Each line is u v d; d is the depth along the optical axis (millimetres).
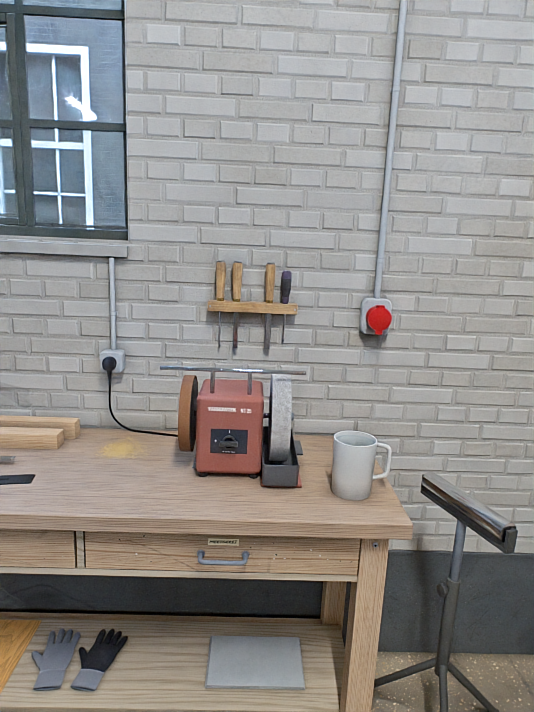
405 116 1520
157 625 1725
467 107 1521
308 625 1756
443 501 1505
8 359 1657
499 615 1914
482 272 1629
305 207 1575
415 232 1598
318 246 1599
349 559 1250
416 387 1712
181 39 1464
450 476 1783
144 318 1638
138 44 1465
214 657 1588
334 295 1634
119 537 1223
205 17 1450
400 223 1589
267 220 1579
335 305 1642
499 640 1939
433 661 1544
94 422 1712
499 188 1575
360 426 1734
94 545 1226
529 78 1505
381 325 1574
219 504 1241
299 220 1580
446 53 1486
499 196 1581
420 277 1629
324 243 1597
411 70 1493
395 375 1699
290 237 1591
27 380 1673
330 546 1241
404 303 1646
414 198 1573
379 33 1472
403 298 1642
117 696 1450
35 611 1866
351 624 1315
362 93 1504
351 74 1494
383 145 1537
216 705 1436
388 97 1509
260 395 1356
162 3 1443
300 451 1423
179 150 1527
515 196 1581
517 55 1493
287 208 1574
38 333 1641
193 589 1860
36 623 1709
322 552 1244
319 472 1442
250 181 1554
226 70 1483
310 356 1677
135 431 1683
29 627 1690
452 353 1689
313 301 1639
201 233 1582
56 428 1594
